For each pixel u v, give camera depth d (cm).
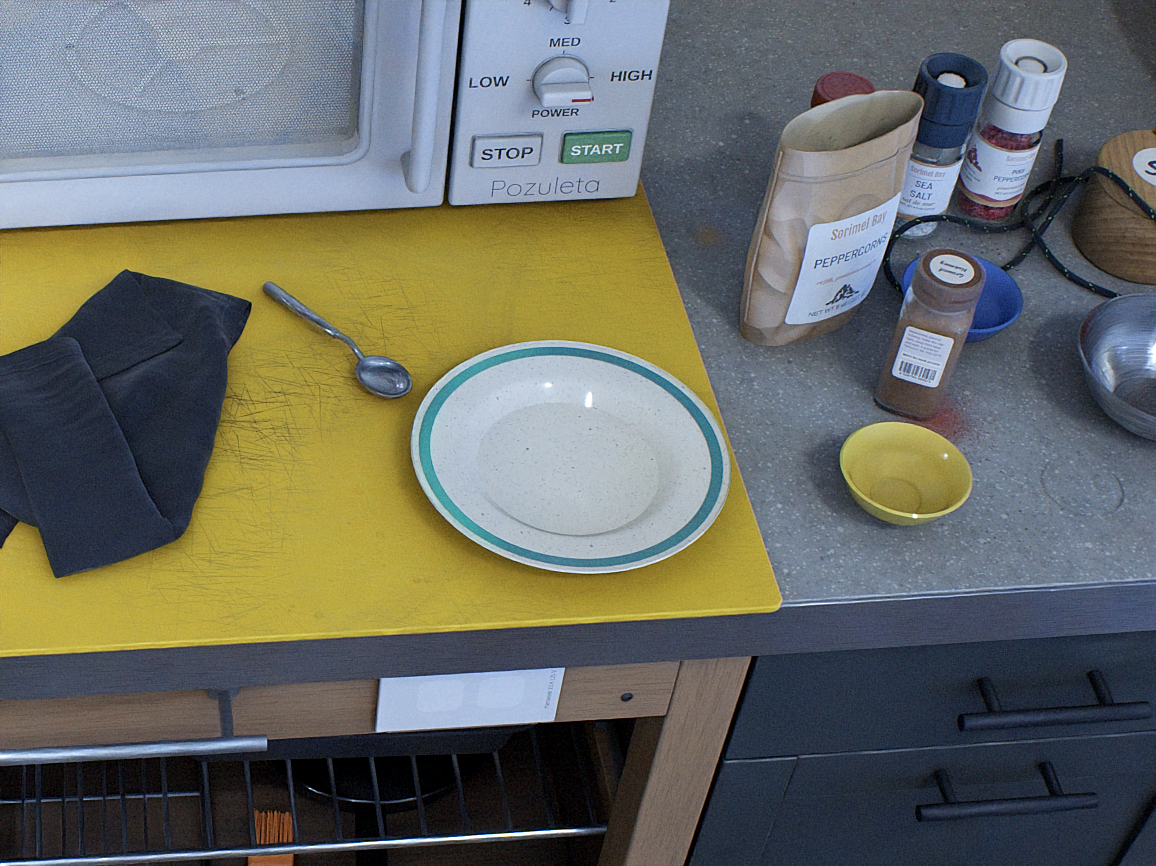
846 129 126.0
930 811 133.7
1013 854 147.0
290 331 133.3
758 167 144.7
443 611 117.0
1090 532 120.5
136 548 119.4
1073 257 137.4
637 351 131.2
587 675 125.7
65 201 136.8
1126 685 129.9
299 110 134.2
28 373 129.4
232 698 124.9
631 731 151.1
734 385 129.7
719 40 155.4
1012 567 118.8
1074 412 127.4
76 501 121.0
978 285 119.3
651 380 126.7
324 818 178.8
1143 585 117.8
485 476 123.4
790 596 117.8
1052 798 134.0
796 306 128.5
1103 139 146.2
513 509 121.6
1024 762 136.2
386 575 119.0
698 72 152.6
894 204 125.7
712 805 137.9
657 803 137.3
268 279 136.9
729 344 132.3
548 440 125.3
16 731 127.0
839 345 132.0
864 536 120.8
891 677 127.7
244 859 176.1
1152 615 120.1
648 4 127.6
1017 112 132.0
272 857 174.6
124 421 126.5
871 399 128.6
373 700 126.5
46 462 122.7
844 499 122.8
